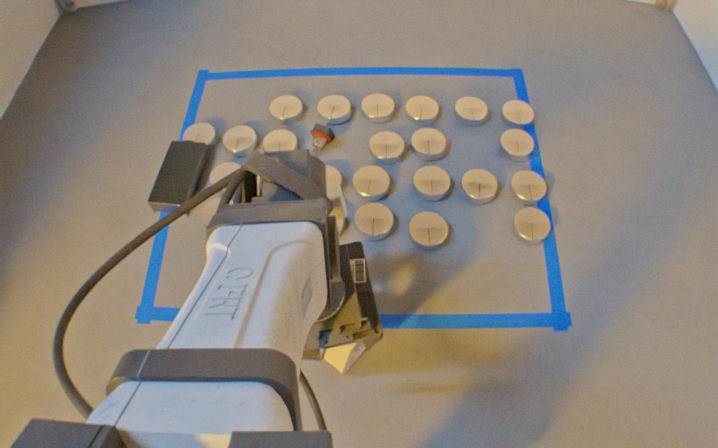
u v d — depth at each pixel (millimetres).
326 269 308
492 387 557
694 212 667
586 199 684
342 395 559
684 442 504
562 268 631
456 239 658
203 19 920
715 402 524
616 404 536
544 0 929
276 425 136
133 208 698
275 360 160
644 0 932
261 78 824
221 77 830
